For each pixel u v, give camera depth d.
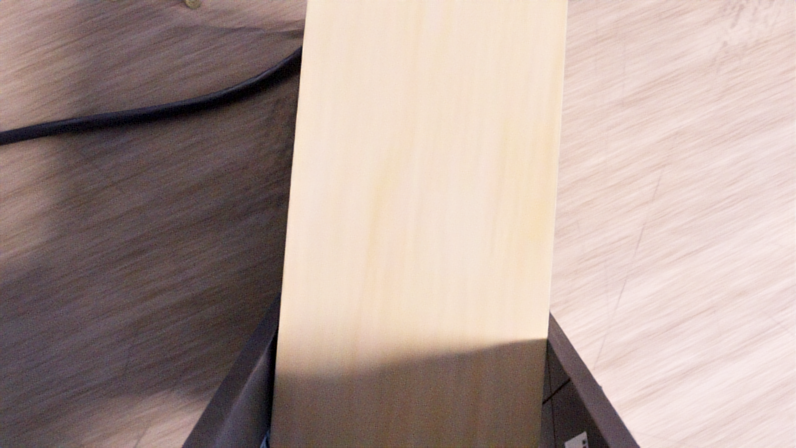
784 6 0.191
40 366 0.168
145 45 0.174
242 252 0.174
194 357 0.172
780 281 0.187
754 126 0.189
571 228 0.182
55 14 0.172
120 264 0.171
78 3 0.173
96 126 0.169
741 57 0.189
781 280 0.187
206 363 0.172
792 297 0.188
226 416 0.080
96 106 0.172
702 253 0.185
